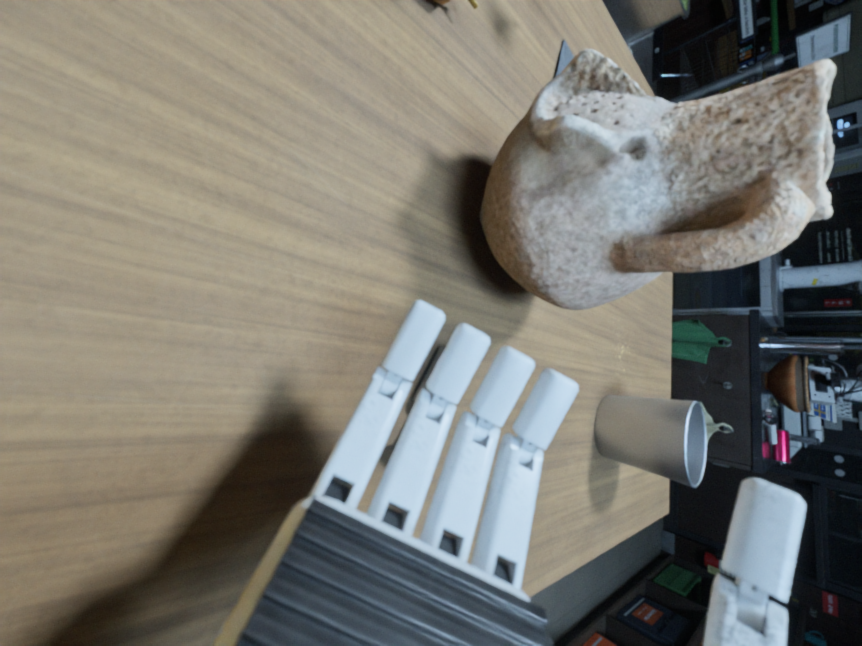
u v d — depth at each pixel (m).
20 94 0.116
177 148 0.144
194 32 0.150
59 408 0.119
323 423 0.181
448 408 0.137
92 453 0.124
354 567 0.085
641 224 0.177
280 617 0.070
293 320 0.173
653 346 0.528
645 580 2.627
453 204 0.251
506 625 0.089
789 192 0.141
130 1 0.136
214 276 0.151
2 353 0.111
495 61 0.291
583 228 0.183
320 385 0.181
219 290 0.152
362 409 0.125
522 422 0.139
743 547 0.103
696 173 0.162
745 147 0.150
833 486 2.555
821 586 2.387
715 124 0.158
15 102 0.115
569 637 2.006
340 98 0.194
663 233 0.180
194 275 0.146
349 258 0.194
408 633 0.078
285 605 0.071
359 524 0.094
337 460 0.114
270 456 0.163
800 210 0.139
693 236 0.155
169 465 0.138
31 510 0.114
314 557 0.082
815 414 1.698
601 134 0.170
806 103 0.138
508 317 0.290
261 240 0.164
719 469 3.038
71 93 0.124
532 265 0.205
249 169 0.162
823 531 2.546
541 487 0.313
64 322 0.121
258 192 0.164
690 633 2.272
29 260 0.116
